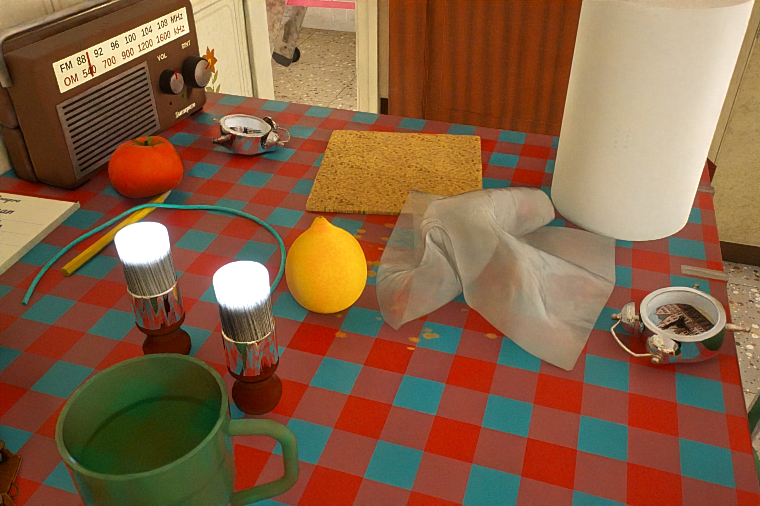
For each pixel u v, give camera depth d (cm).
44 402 46.4
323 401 46.3
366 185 69.6
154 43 74.6
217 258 59.9
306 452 42.8
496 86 196.1
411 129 81.5
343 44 337.1
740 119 160.1
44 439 43.8
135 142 66.5
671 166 57.9
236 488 40.7
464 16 188.6
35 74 61.9
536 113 196.4
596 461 42.3
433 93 204.4
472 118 204.5
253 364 41.9
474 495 40.3
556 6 179.2
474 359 49.6
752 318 168.3
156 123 77.6
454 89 200.9
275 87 291.5
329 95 284.4
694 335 47.7
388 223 64.5
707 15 50.8
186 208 66.4
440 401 46.3
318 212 66.1
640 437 43.8
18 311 54.1
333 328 52.3
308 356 49.8
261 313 40.4
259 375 42.6
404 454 42.7
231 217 65.4
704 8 50.6
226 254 60.4
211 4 107.2
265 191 69.5
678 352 47.3
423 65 199.6
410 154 75.3
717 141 169.8
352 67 311.1
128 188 65.0
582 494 40.4
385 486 40.8
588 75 57.3
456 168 72.6
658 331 48.5
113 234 61.8
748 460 42.4
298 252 49.8
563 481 41.1
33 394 47.0
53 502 40.1
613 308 54.3
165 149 66.0
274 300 55.1
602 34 54.7
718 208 173.1
